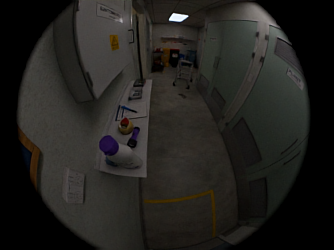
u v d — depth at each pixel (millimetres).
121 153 176
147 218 567
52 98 87
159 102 2004
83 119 232
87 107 255
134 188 658
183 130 1513
